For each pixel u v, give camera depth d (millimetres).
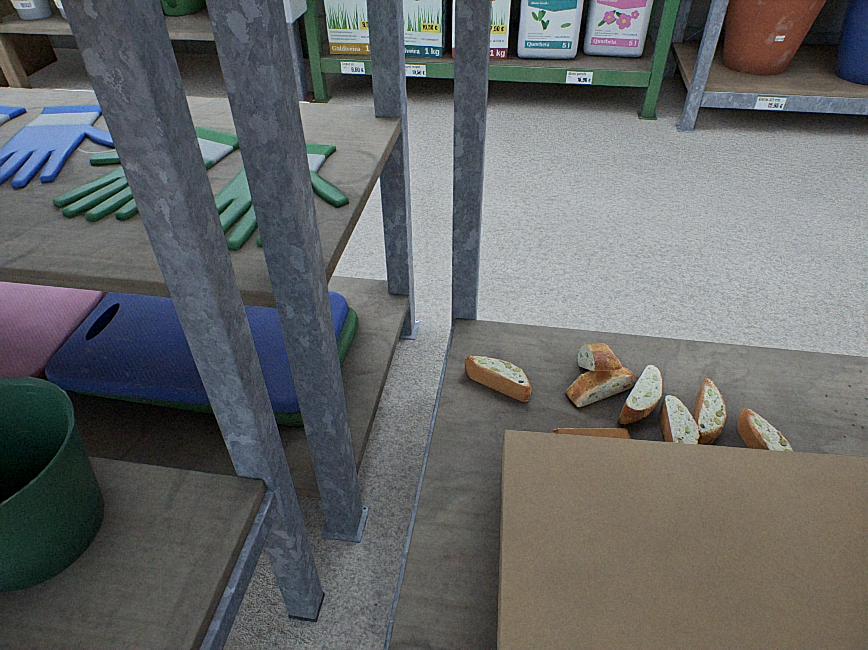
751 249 1355
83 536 500
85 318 1015
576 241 1387
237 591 509
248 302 587
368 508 874
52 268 607
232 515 534
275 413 850
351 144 811
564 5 1779
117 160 776
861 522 549
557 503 567
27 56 2228
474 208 765
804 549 530
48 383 495
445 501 656
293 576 686
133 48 315
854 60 1734
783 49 1764
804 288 1248
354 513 820
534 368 805
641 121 1877
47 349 950
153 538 518
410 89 2100
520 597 502
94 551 510
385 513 872
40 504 442
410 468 930
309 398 664
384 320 1035
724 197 1527
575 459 604
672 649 470
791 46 1764
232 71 438
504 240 1394
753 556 526
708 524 549
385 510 876
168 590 484
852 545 533
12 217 682
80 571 497
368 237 1410
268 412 538
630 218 1458
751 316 1185
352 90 2099
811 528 545
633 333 1152
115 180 734
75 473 472
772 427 691
